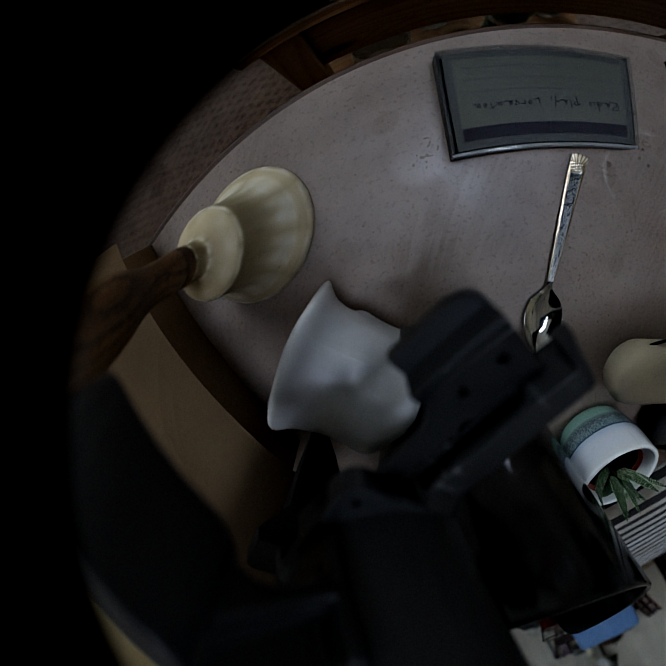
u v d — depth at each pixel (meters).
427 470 0.085
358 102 0.059
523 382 0.080
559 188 0.138
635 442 0.240
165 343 0.052
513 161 0.118
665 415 0.285
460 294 0.066
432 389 0.067
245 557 0.087
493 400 0.076
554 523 0.140
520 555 0.122
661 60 0.068
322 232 0.105
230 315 0.102
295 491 0.106
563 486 0.167
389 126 0.079
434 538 0.071
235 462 0.097
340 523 0.061
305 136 0.059
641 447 0.240
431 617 0.053
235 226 0.050
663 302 0.225
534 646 2.983
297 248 0.098
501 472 0.157
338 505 0.057
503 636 0.063
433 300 0.164
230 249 0.054
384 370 0.123
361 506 0.062
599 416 0.264
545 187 0.135
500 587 0.110
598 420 0.261
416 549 0.064
